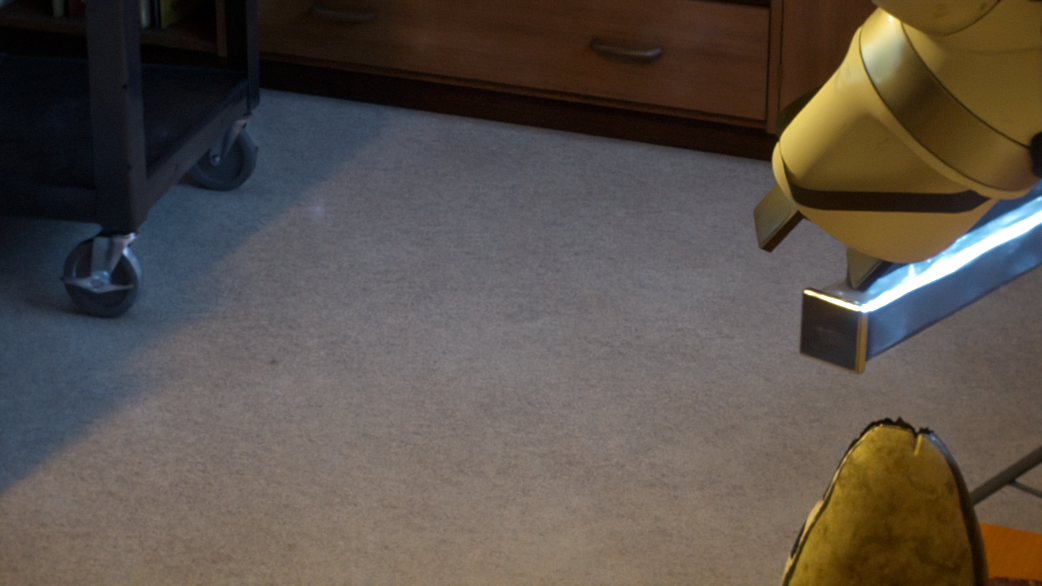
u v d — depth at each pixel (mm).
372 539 2841
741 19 3878
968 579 1051
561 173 3961
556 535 2852
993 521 2879
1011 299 3493
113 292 3414
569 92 4053
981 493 2618
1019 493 2944
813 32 3836
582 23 3994
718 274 3575
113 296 3416
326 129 4158
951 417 3138
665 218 3780
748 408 3164
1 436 3081
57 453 3038
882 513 1044
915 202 777
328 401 3181
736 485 2967
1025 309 3460
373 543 2832
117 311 3413
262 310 3451
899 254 809
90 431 3096
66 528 2859
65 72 3835
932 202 774
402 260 3622
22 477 2977
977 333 3382
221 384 3227
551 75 4053
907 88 758
